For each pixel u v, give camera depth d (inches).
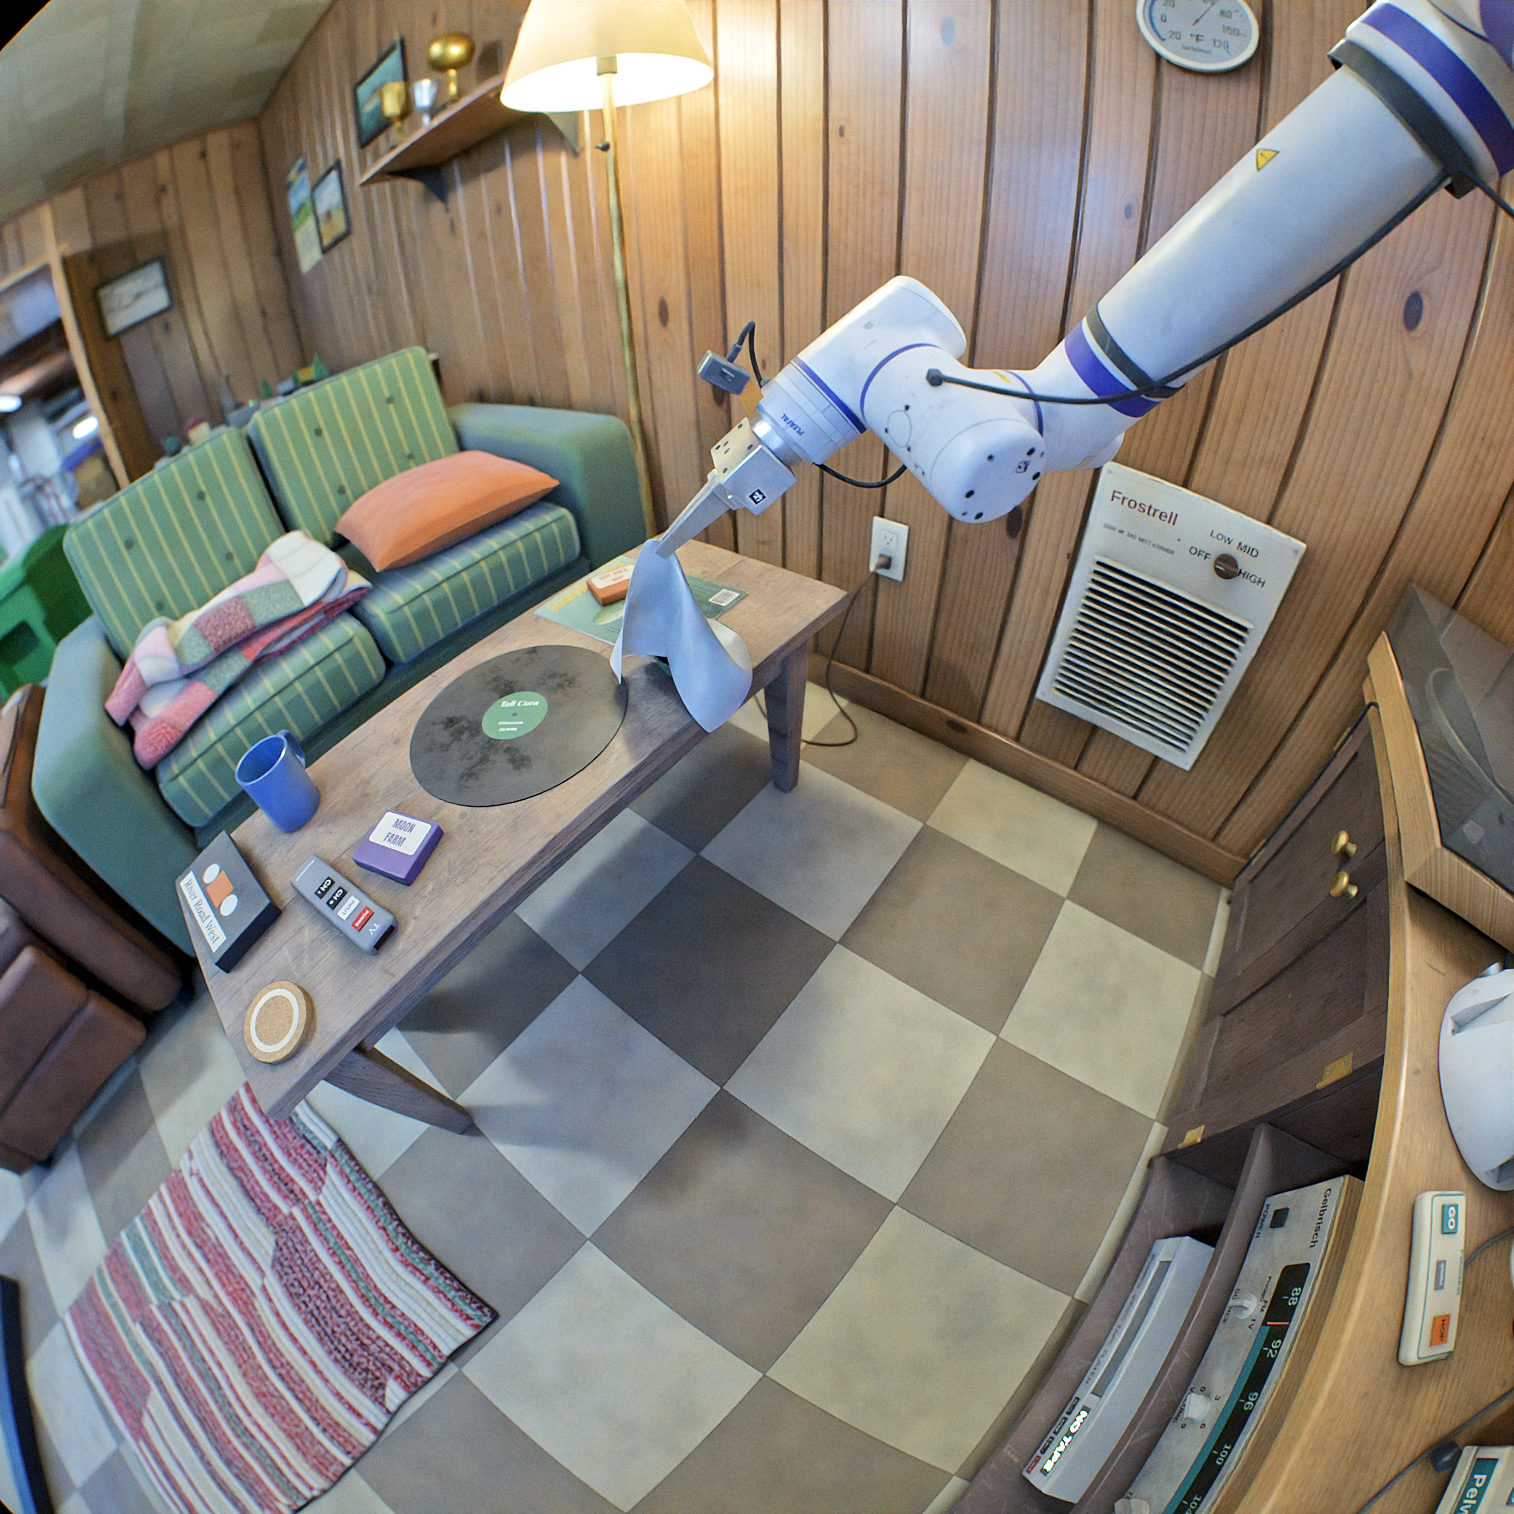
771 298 33.74
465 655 32.53
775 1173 29.06
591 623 33.84
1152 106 13.62
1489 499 14.59
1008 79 16.17
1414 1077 10.49
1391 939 14.66
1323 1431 4.65
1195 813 39.03
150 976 27.70
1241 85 10.03
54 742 20.02
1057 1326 21.85
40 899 18.78
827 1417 19.44
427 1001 35.15
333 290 61.41
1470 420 13.32
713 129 25.67
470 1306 22.02
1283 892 28.94
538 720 28.38
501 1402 18.63
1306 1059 17.76
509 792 25.29
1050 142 17.99
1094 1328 19.57
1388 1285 6.75
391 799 25.12
